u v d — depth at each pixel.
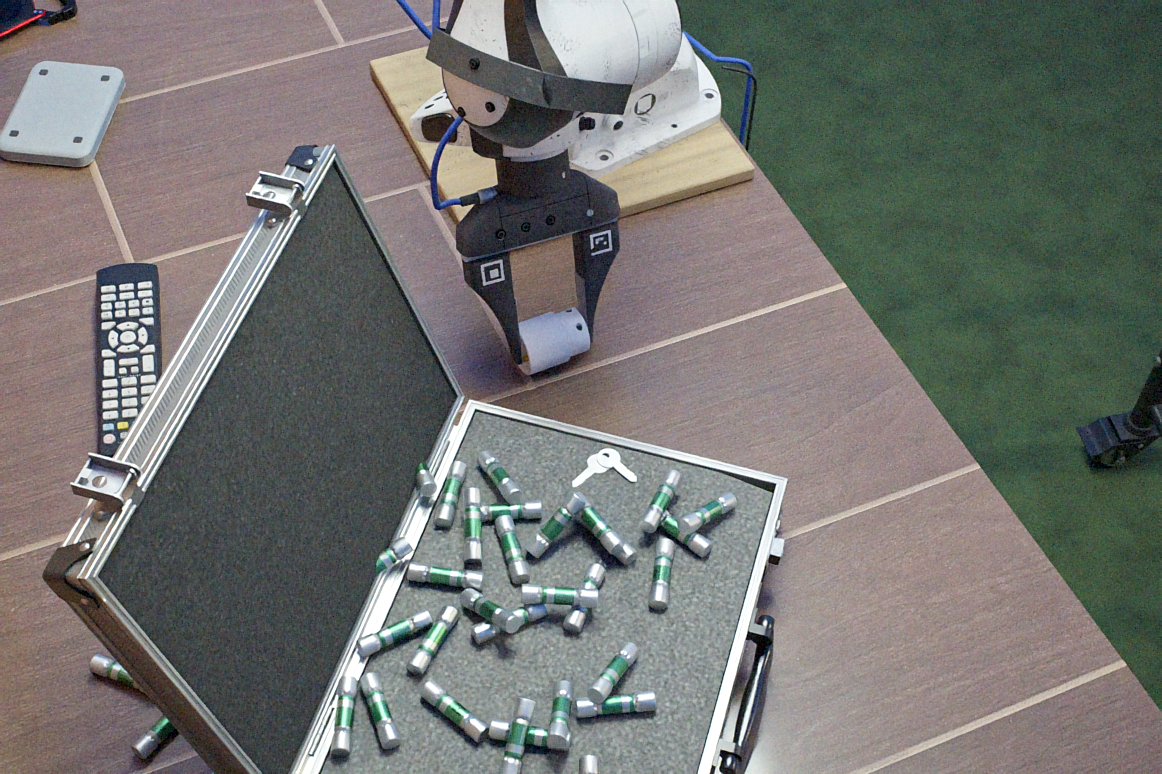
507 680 1.124
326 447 1.101
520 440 1.253
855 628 1.222
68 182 1.491
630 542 1.198
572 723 1.105
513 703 1.114
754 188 1.510
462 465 1.222
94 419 1.323
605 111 1.120
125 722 1.157
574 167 1.492
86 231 1.453
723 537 1.202
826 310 1.419
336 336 1.110
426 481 1.197
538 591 1.139
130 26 1.629
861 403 1.356
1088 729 1.175
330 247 1.103
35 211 1.467
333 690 1.109
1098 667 1.207
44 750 1.142
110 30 1.624
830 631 1.219
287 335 1.058
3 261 1.428
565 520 1.177
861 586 1.245
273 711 1.049
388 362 1.172
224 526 1.000
